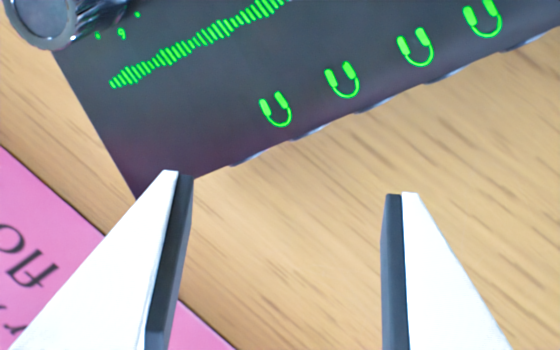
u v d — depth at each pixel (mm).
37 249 313
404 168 276
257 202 299
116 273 154
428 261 161
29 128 324
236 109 255
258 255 305
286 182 292
